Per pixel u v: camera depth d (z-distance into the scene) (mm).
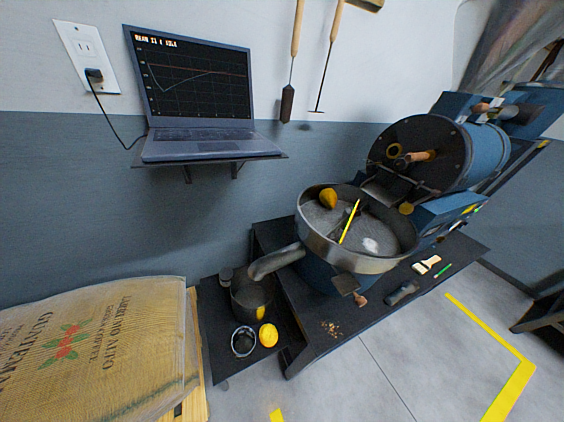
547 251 1279
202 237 872
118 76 427
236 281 724
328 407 792
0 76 361
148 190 624
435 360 979
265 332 644
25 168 461
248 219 926
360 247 586
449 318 1176
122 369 472
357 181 836
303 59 565
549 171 1214
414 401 838
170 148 357
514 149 899
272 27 486
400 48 676
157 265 867
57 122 433
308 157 828
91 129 466
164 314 601
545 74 794
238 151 386
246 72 501
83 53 380
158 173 602
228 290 788
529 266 1364
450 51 780
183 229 794
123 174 561
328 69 616
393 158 649
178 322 620
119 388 452
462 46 450
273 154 424
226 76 485
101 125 469
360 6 538
